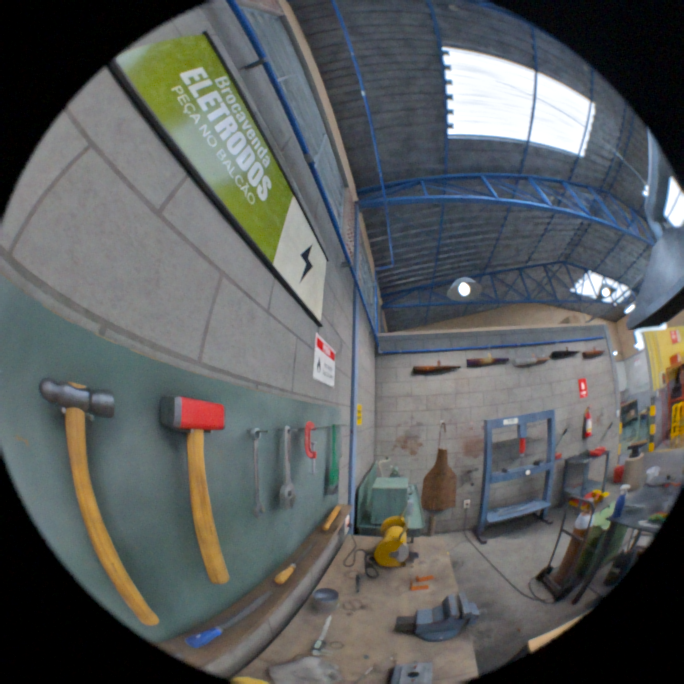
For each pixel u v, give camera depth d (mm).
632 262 2389
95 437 129
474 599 677
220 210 400
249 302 528
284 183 673
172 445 254
